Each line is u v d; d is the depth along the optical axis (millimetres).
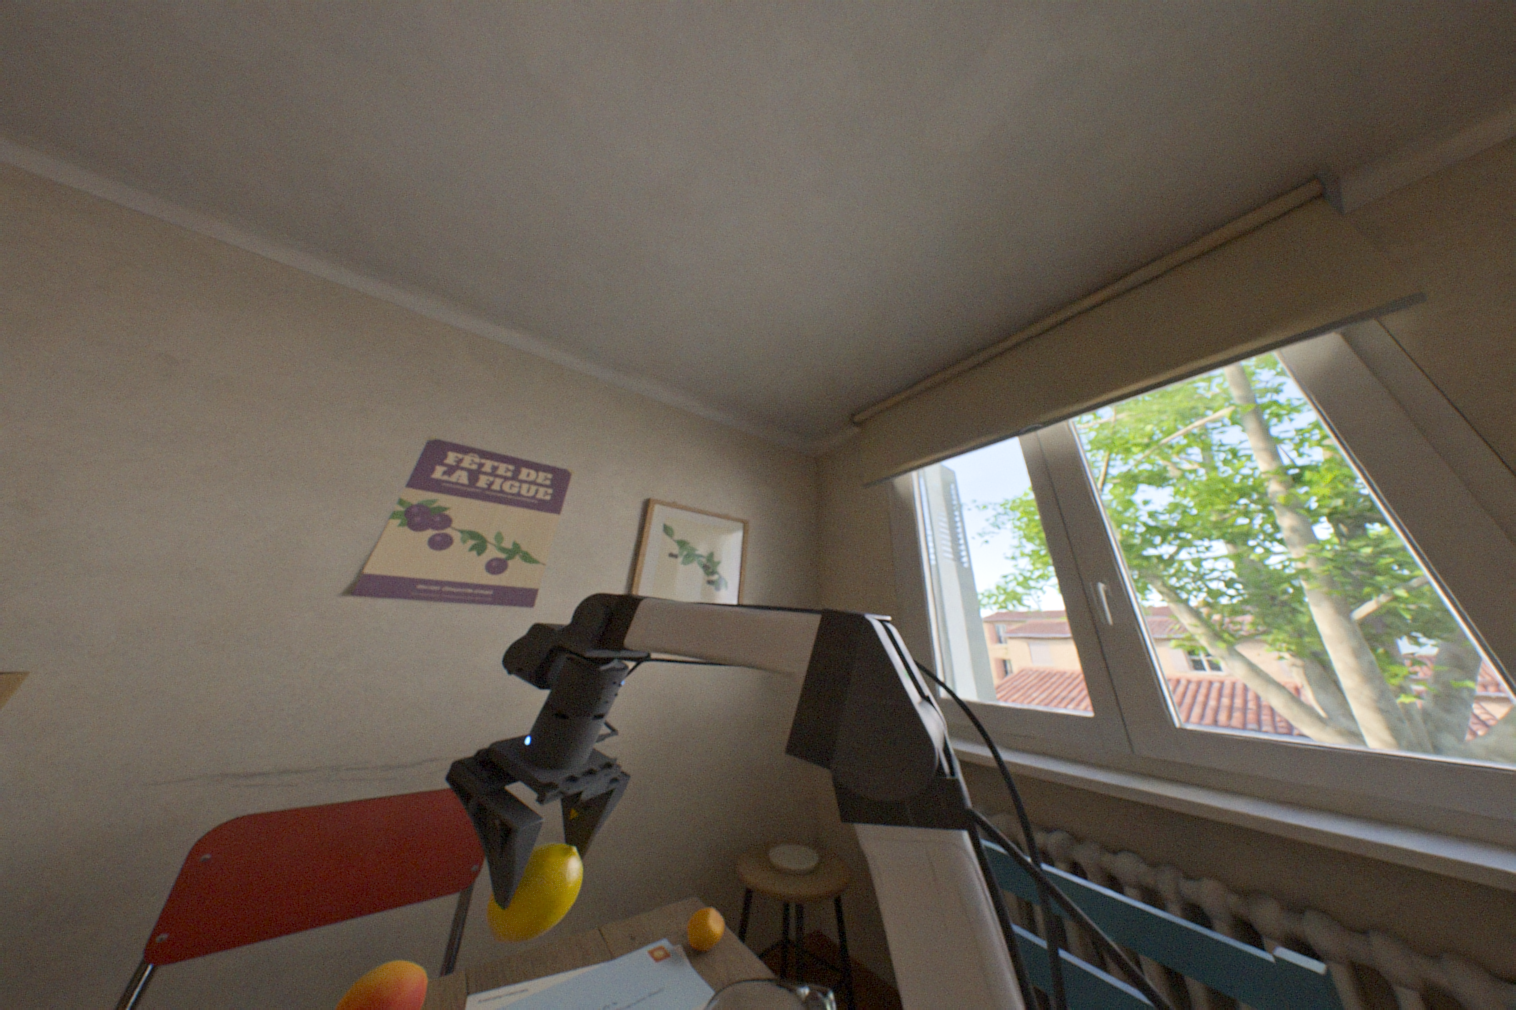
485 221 1084
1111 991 500
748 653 305
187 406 971
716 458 1833
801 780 1534
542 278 1249
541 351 1526
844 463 2026
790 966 1285
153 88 841
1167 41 723
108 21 749
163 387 960
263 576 948
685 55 763
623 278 1238
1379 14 684
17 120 904
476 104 846
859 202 1002
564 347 1539
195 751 817
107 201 1013
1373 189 909
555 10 715
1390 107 796
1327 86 771
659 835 1216
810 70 777
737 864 1178
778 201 1007
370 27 744
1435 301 801
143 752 784
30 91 853
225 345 1045
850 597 1726
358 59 786
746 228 1075
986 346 1453
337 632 984
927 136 869
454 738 1037
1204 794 778
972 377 1487
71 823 721
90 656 787
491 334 1442
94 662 787
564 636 366
